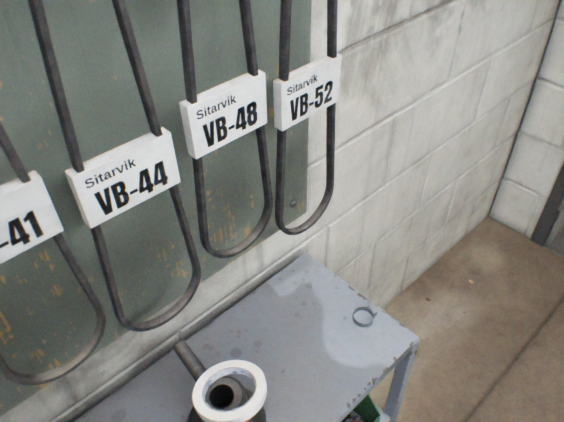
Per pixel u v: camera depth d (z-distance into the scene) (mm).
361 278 1440
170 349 949
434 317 1691
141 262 751
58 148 568
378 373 882
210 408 712
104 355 825
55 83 439
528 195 1867
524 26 1369
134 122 621
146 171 556
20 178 462
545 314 1696
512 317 1689
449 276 1821
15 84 500
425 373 1541
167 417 827
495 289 1776
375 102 1027
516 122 1718
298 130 860
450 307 1721
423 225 1582
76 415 850
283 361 900
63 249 532
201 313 967
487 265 1858
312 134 927
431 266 1857
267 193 740
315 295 1007
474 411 1451
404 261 1627
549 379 1519
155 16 572
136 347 873
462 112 1358
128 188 550
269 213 765
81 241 655
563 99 1603
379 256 1455
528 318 1685
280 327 952
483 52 1265
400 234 1485
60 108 455
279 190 759
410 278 1755
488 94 1419
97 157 519
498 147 1715
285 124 684
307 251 1136
